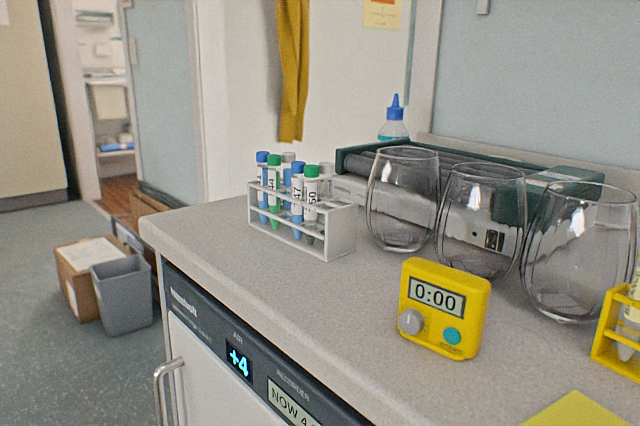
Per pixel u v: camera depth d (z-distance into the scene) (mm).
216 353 569
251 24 1947
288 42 1971
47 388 1596
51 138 3247
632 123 734
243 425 553
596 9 739
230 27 1889
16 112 3071
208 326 570
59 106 3506
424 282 371
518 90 860
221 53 1786
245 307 462
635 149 738
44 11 3271
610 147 764
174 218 655
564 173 599
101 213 3246
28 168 3203
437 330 375
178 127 2000
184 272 567
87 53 3787
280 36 1968
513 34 846
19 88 3047
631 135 738
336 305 443
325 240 522
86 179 3454
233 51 1926
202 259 532
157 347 1825
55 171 3320
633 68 718
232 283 482
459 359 365
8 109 3037
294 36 1958
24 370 1681
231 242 579
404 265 383
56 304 2108
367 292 468
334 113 2394
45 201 3383
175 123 2015
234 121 2017
